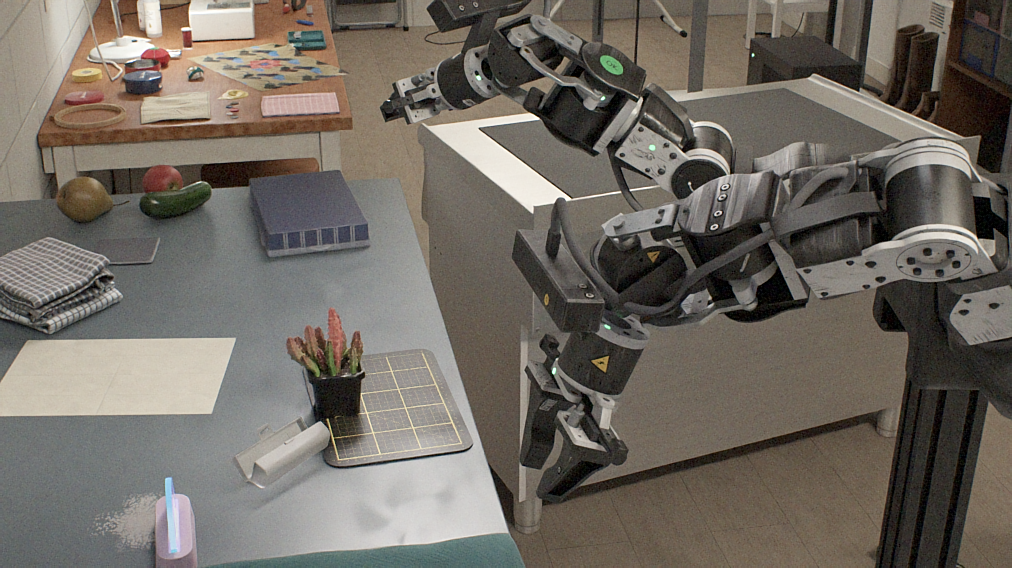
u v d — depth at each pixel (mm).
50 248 1925
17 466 1511
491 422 2732
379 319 1871
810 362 2848
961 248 827
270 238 2061
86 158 2864
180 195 2212
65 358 1756
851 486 2903
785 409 2874
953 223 825
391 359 1754
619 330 966
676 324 938
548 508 2822
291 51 3411
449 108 1344
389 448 1549
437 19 1250
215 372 1723
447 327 2893
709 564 2643
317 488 1476
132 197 2313
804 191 871
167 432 1584
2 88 2493
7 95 2536
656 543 2708
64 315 1827
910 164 854
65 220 2212
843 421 3162
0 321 1858
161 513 1385
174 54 3402
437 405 1643
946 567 1258
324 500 1454
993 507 2827
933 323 1099
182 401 1653
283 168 3456
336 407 1606
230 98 3038
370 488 1477
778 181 905
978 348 981
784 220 867
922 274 860
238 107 2978
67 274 1867
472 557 1296
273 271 2023
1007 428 3132
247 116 2916
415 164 4846
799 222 863
